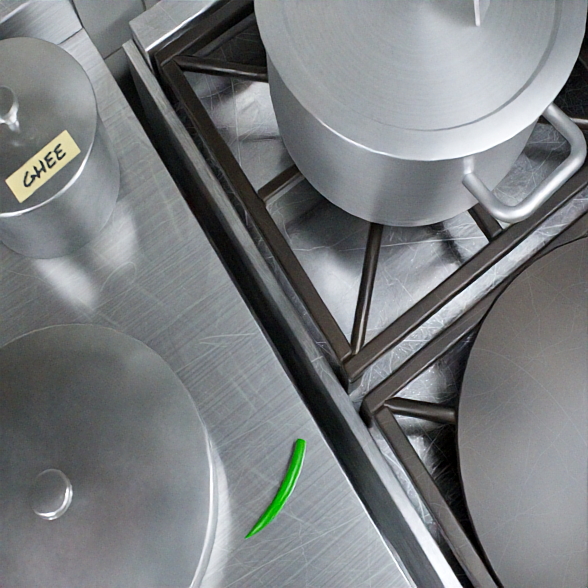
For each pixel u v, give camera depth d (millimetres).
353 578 569
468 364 588
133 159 662
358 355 594
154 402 538
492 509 559
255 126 709
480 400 580
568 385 584
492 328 596
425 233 681
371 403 584
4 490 519
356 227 682
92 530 512
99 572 505
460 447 571
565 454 570
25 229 580
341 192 587
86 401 536
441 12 535
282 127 602
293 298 664
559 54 520
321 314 603
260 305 722
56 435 530
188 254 638
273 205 688
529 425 575
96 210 616
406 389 643
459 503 618
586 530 555
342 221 684
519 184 693
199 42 674
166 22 676
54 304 626
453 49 527
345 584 568
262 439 597
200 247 640
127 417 534
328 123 506
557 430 574
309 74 516
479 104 515
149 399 539
